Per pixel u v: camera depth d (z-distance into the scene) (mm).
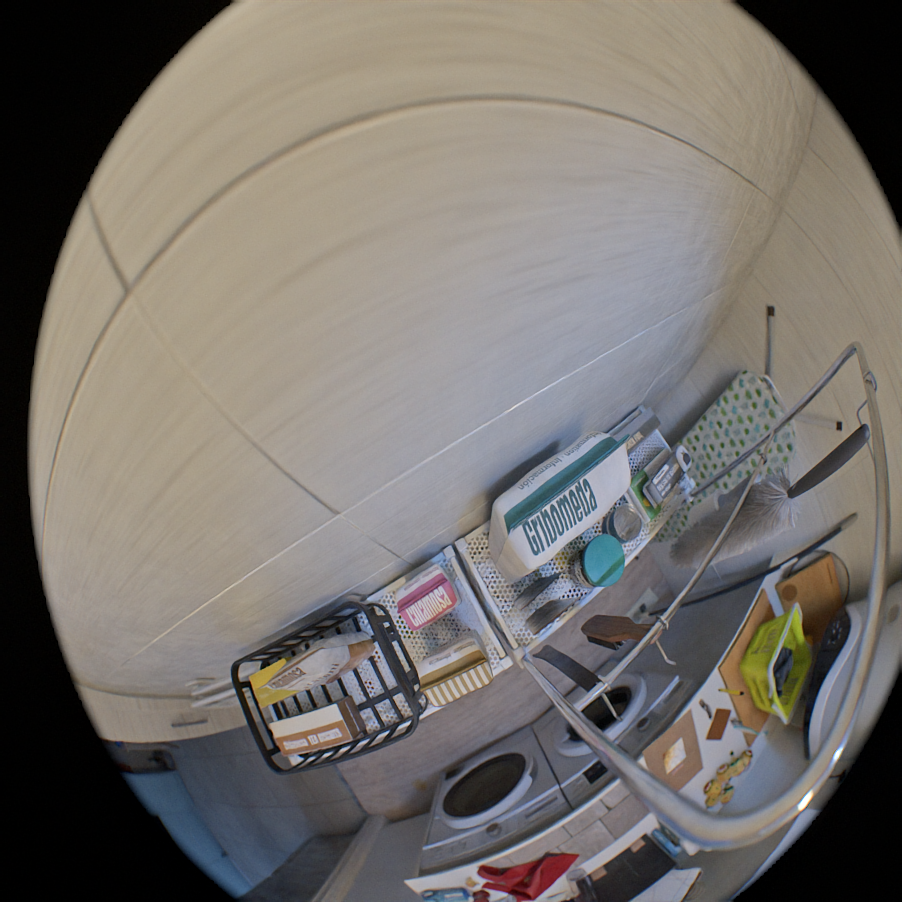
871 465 247
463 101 75
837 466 148
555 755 869
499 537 391
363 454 217
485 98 77
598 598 1584
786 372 557
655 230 202
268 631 389
